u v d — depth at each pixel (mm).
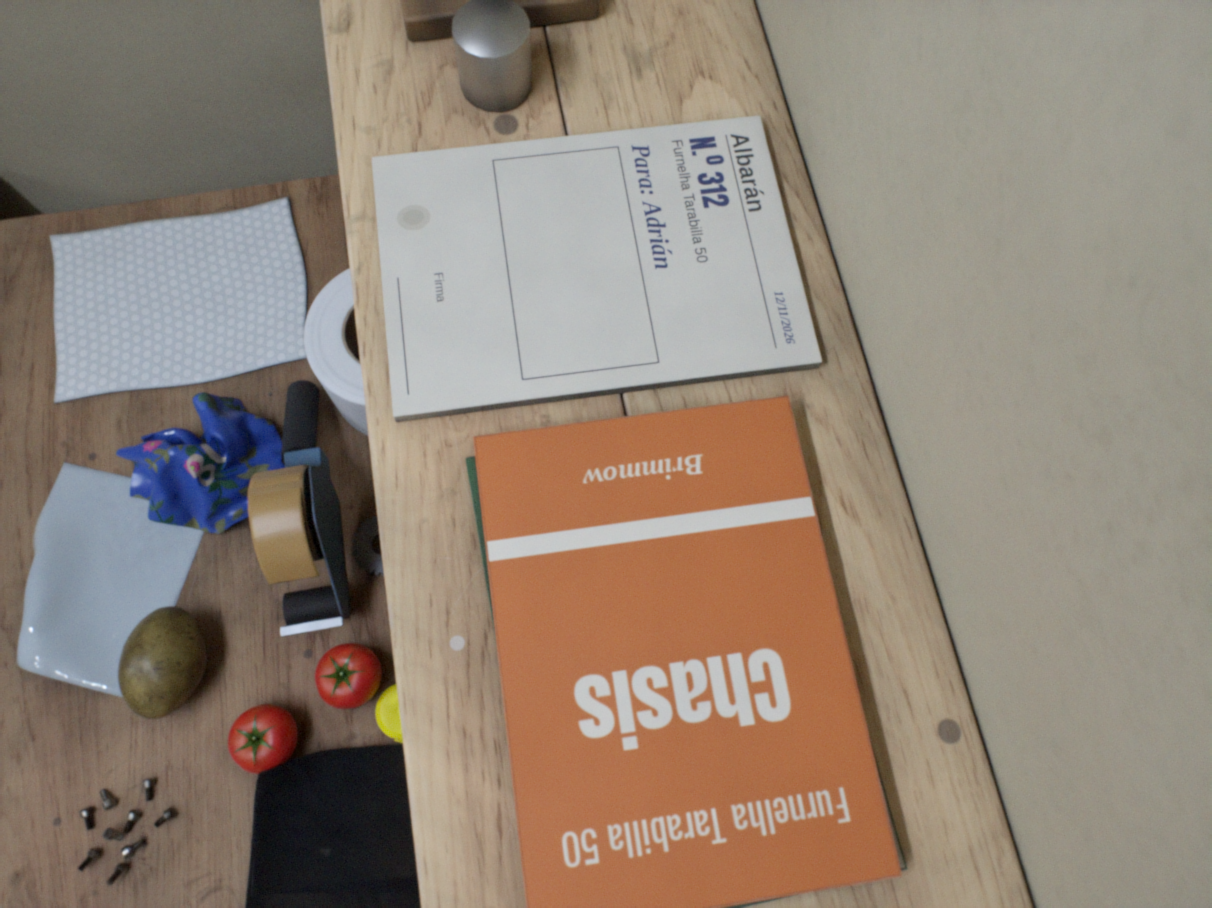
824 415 457
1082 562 317
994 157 330
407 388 447
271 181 1363
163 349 975
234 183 1352
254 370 973
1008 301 336
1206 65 231
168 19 1063
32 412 953
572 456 429
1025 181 314
